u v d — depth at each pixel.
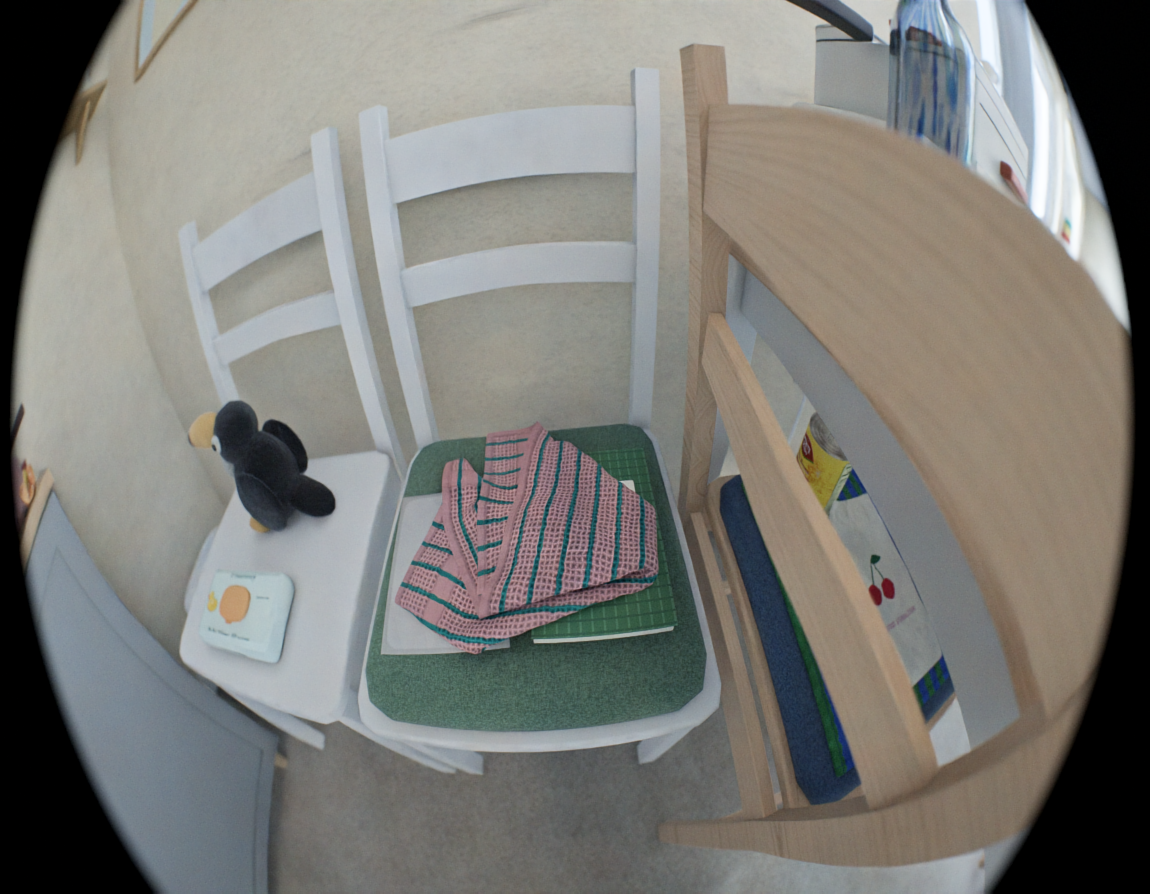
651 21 0.346
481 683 0.298
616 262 0.464
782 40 0.341
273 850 0.302
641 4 0.331
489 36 0.345
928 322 0.067
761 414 0.215
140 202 0.249
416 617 0.333
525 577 0.333
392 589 0.361
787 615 0.317
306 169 0.388
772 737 0.258
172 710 0.196
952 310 0.057
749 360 0.436
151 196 0.263
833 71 0.209
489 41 0.349
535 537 0.365
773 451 0.192
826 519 0.156
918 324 0.072
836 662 0.130
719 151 0.208
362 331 0.467
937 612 0.122
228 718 0.329
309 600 0.361
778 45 0.347
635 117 0.372
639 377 0.535
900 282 0.076
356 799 0.478
